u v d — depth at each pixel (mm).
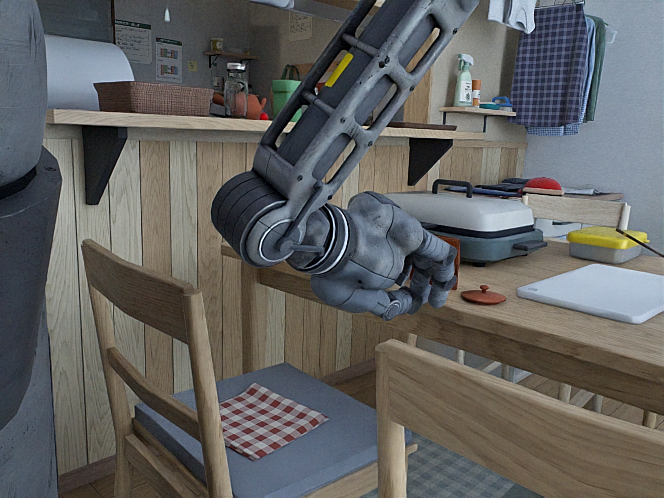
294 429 1053
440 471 1741
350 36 545
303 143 545
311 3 2306
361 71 533
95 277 989
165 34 4189
